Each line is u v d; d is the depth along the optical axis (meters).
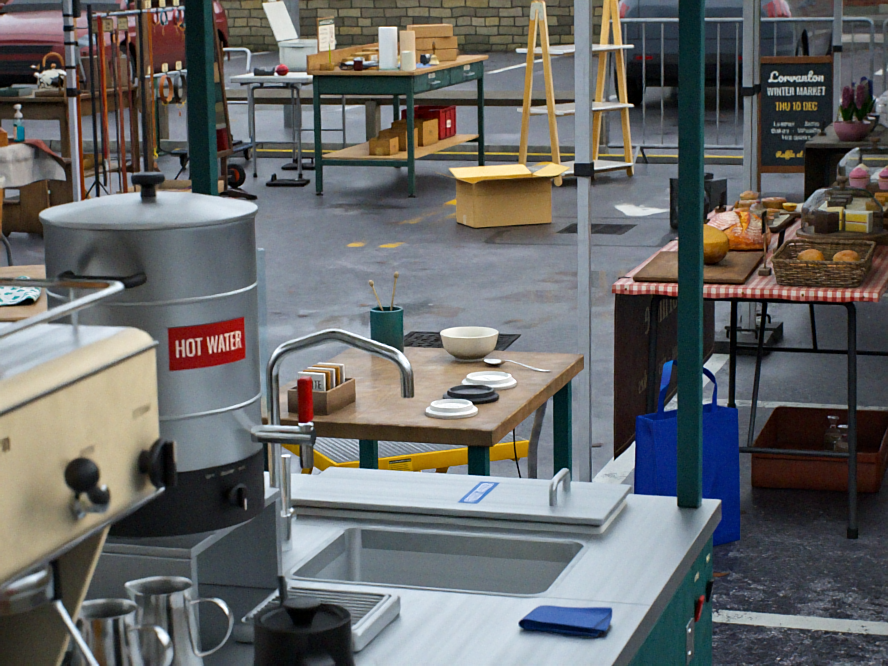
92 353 1.683
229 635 2.537
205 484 2.482
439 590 2.693
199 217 2.435
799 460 6.666
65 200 12.904
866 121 10.085
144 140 13.052
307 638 1.990
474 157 16.496
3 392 1.547
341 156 14.436
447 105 16.928
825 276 5.979
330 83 14.297
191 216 2.435
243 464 2.519
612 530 2.952
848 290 5.924
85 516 1.654
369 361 3.997
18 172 10.572
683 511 3.041
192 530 2.483
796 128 13.910
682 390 3.031
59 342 1.713
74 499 1.635
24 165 10.640
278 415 2.855
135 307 2.424
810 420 7.236
